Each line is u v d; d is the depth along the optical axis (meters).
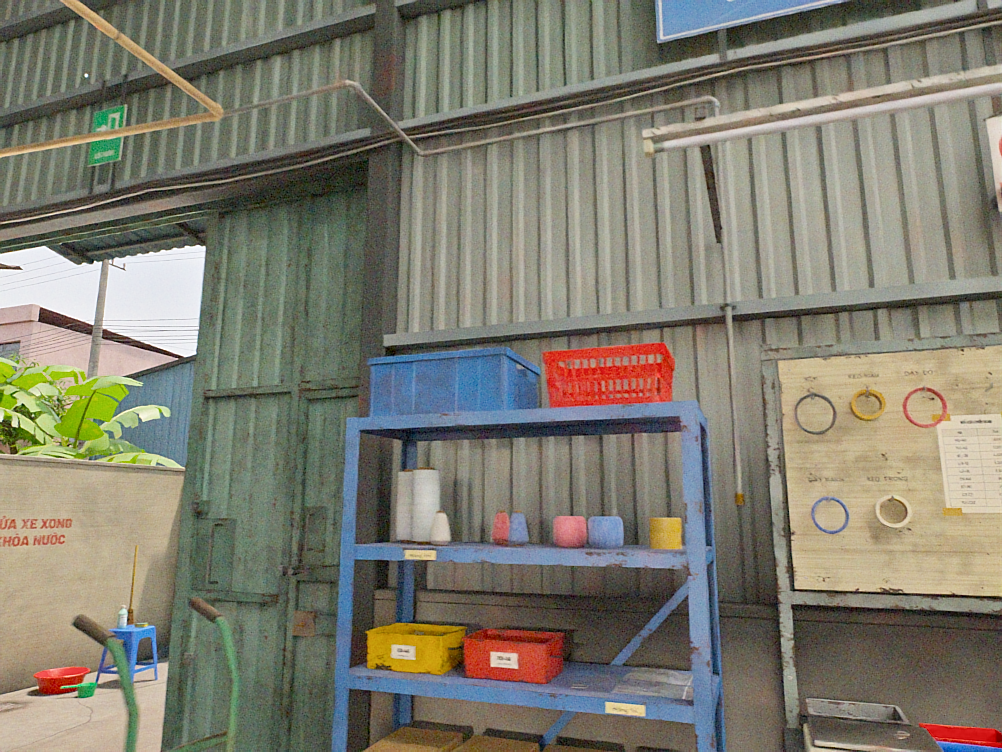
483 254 3.064
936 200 2.469
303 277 3.531
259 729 3.216
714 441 2.582
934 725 2.041
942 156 2.474
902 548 2.170
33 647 5.907
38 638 5.953
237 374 3.637
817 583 2.234
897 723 1.930
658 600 2.504
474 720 2.590
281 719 3.123
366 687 2.244
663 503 2.606
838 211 2.566
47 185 4.159
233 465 3.540
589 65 3.052
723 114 2.783
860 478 2.246
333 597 3.188
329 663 3.135
